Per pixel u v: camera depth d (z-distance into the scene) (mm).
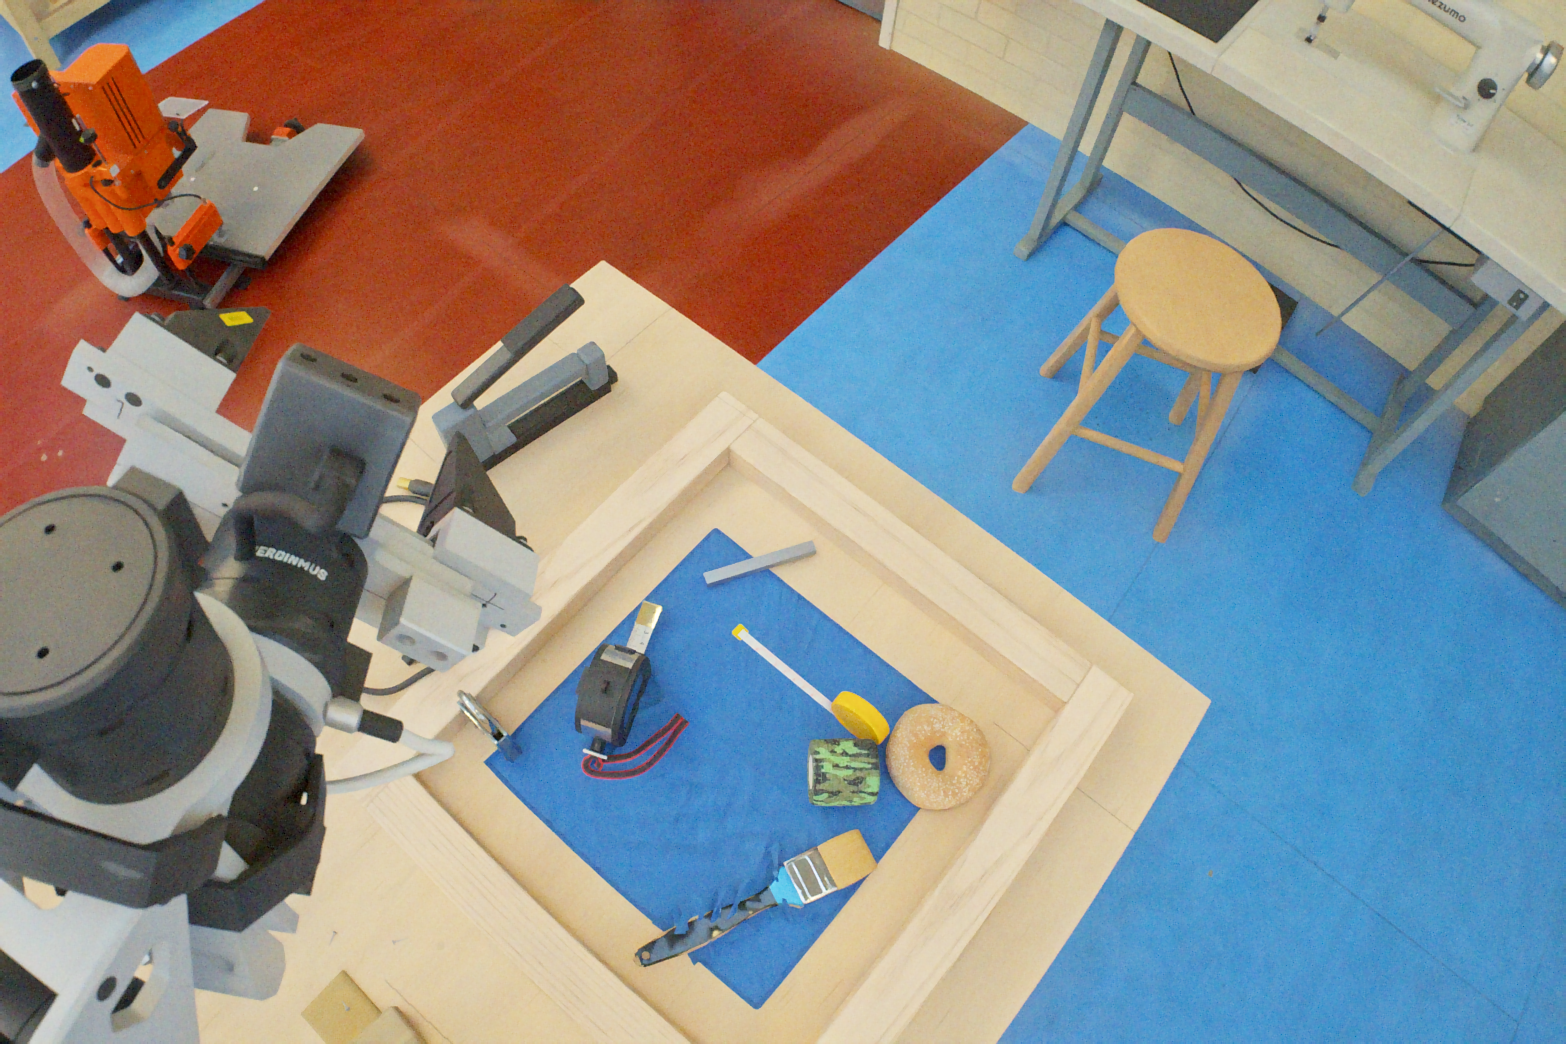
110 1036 159
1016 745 733
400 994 609
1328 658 1706
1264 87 1395
